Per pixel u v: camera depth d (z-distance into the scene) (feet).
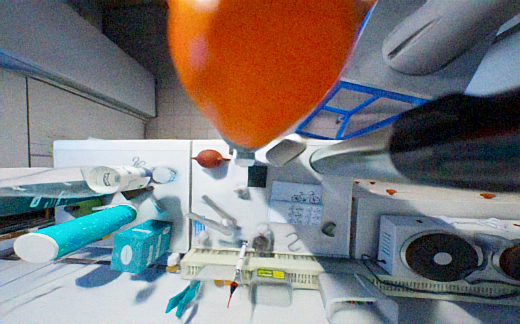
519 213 1.237
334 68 0.219
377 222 1.333
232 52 0.166
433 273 1.068
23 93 2.132
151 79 4.071
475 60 1.222
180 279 1.363
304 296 1.205
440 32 0.966
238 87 0.207
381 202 1.324
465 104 0.303
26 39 1.963
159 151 1.486
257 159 1.407
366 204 1.335
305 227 1.395
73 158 1.568
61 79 2.440
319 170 1.210
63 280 1.329
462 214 1.273
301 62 0.187
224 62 0.176
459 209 1.273
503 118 0.252
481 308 1.125
